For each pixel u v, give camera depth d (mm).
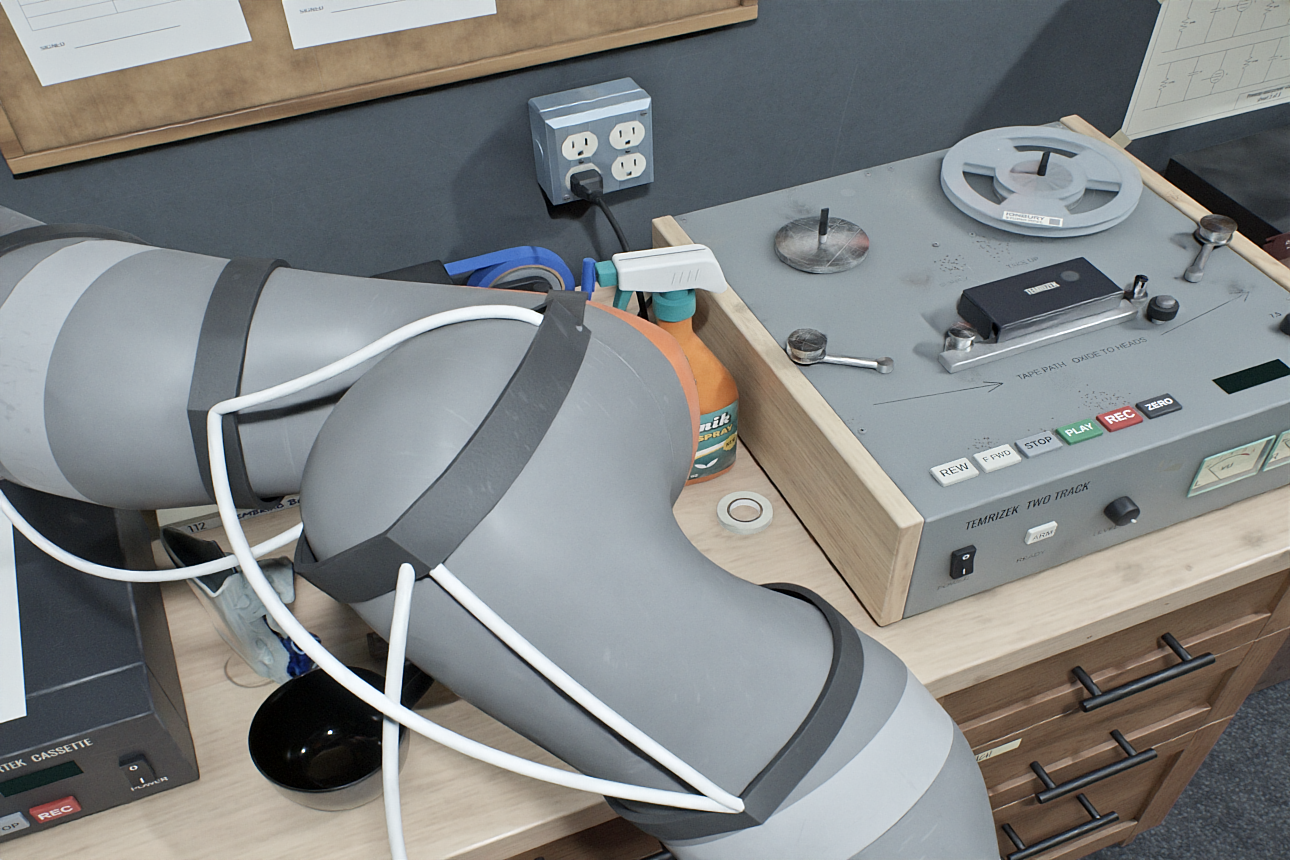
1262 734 1879
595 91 1184
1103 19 1387
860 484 944
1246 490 1082
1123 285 1100
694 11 1166
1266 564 1076
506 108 1180
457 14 1078
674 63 1215
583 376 494
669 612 472
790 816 502
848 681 510
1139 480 992
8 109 993
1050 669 1149
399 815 485
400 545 431
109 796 896
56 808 877
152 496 569
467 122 1175
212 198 1131
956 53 1342
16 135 1006
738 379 1111
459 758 944
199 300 553
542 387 471
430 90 1136
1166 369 1021
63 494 583
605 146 1187
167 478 556
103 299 544
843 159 1391
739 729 490
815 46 1264
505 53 1123
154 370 536
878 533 944
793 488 1079
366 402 472
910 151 1421
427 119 1156
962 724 1163
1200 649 1240
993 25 1333
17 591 920
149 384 535
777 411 1050
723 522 1096
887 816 506
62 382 534
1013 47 1367
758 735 493
